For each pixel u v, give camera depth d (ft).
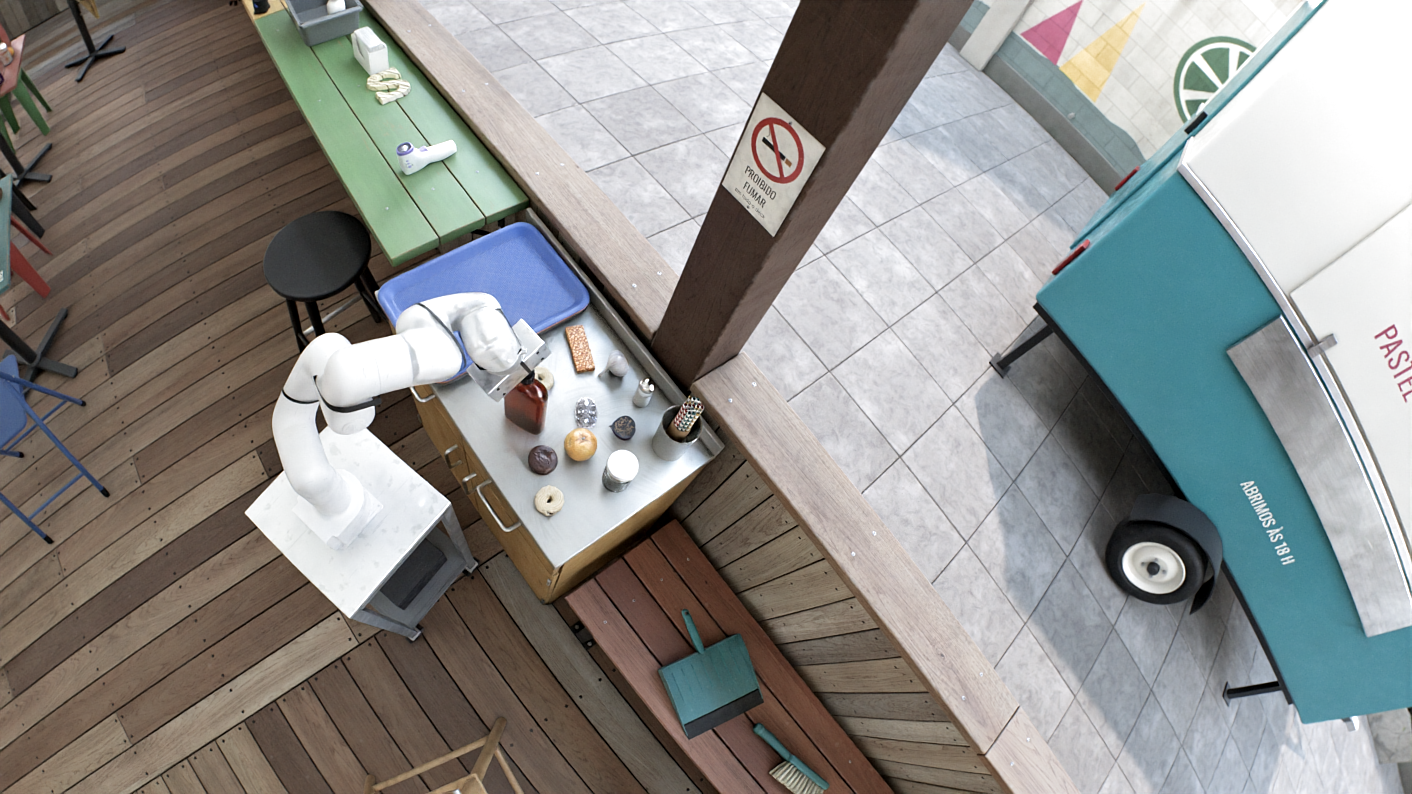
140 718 4.590
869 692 4.596
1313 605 5.648
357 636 5.731
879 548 3.954
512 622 6.226
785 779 4.683
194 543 5.566
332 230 4.895
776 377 8.357
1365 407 4.132
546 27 10.707
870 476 8.081
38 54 7.617
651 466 4.155
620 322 4.374
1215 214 5.010
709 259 3.294
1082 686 7.561
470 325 2.814
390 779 4.792
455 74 4.904
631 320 4.481
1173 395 6.700
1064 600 8.092
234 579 5.566
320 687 5.402
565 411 4.165
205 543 5.608
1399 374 3.566
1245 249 4.882
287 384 2.817
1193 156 4.924
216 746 4.785
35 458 5.180
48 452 5.295
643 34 11.310
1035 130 14.593
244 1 5.102
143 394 5.996
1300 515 5.522
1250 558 6.510
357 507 3.513
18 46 4.860
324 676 5.461
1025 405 9.500
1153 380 6.872
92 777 4.064
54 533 4.971
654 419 4.306
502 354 2.867
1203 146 4.756
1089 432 9.736
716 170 9.862
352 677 5.578
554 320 4.284
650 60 10.911
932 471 8.390
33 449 5.207
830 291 9.309
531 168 4.591
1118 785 6.986
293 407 2.919
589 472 4.030
